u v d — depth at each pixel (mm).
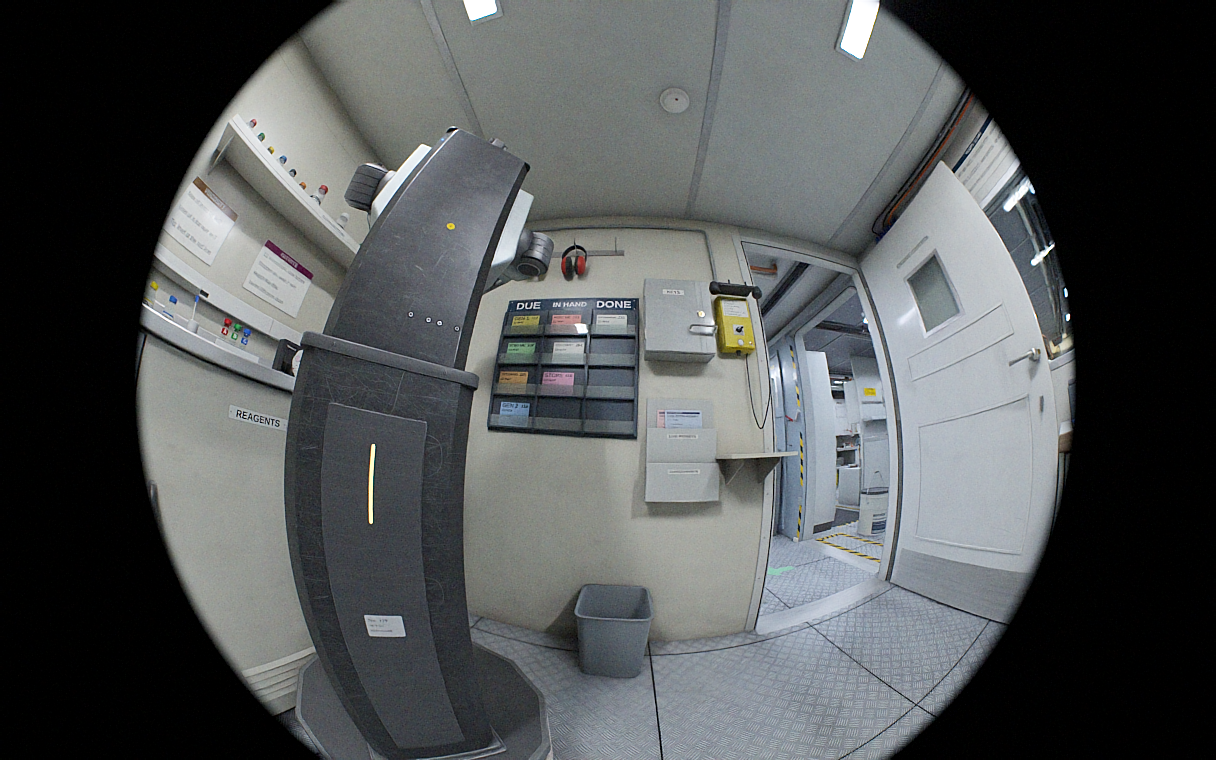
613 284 1206
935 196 366
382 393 219
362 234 815
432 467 245
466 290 315
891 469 890
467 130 741
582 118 757
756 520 893
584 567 896
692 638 768
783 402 2300
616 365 1071
